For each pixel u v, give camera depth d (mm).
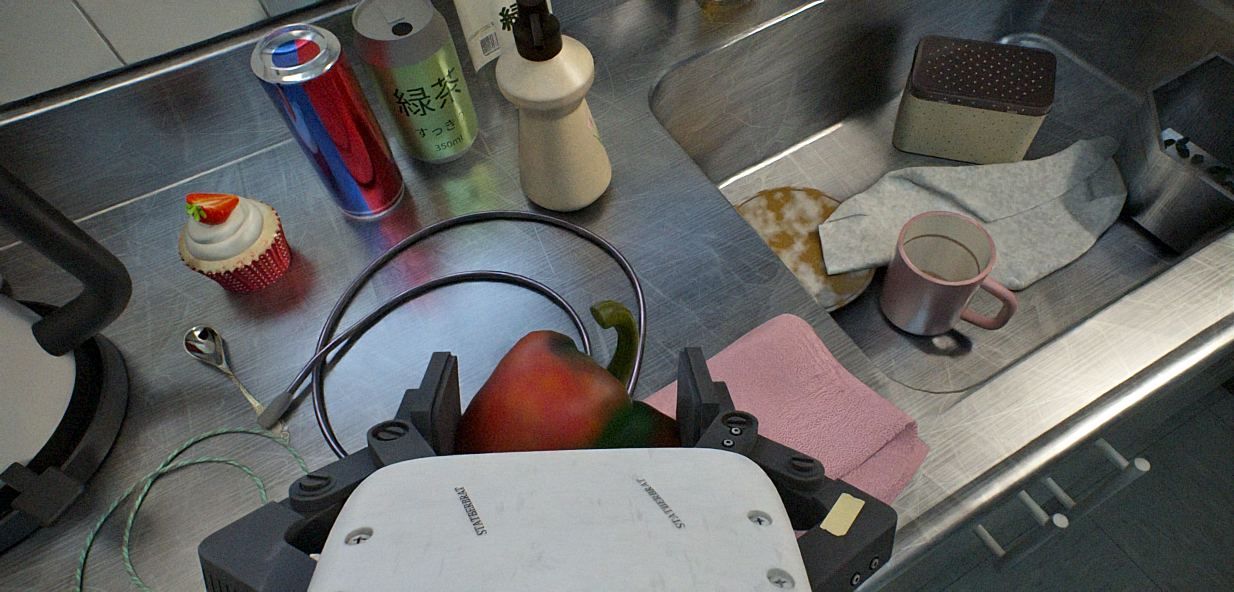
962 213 821
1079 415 513
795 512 205
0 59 542
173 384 550
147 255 612
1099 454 1017
